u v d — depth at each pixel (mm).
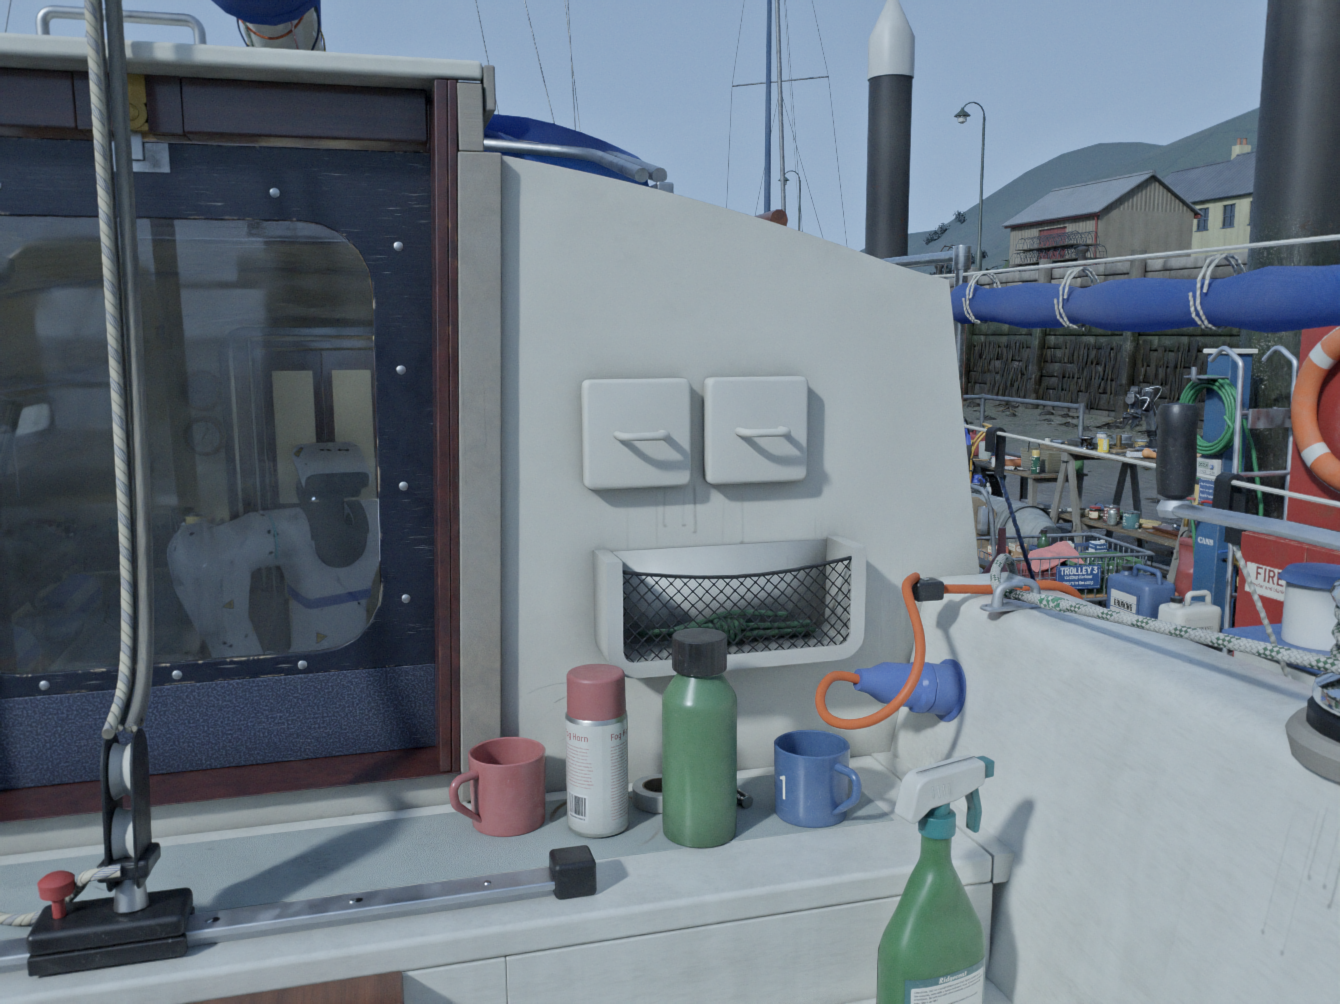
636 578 1246
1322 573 1880
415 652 1259
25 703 1157
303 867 1079
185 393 1155
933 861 972
